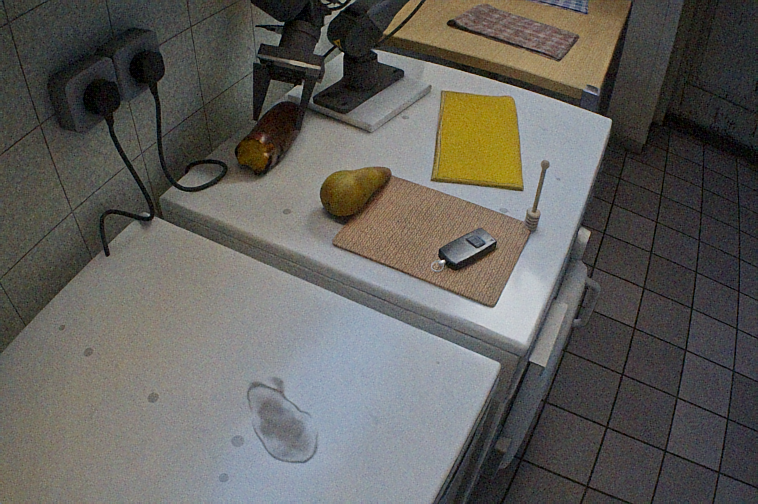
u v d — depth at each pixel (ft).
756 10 6.607
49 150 2.175
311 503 1.736
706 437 4.754
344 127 3.112
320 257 2.447
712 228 6.769
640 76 6.793
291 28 2.680
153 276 2.383
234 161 2.917
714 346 5.477
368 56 3.079
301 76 2.772
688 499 4.349
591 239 6.575
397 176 2.813
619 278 6.153
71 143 2.276
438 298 2.294
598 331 5.660
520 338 2.159
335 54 4.035
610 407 5.056
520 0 4.570
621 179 7.397
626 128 7.441
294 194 2.726
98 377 2.038
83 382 2.020
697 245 6.538
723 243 6.576
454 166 2.846
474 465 2.939
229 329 2.196
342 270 2.399
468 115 3.181
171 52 2.604
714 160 7.883
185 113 2.899
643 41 6.423
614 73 5.571
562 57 3.735
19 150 2.023
